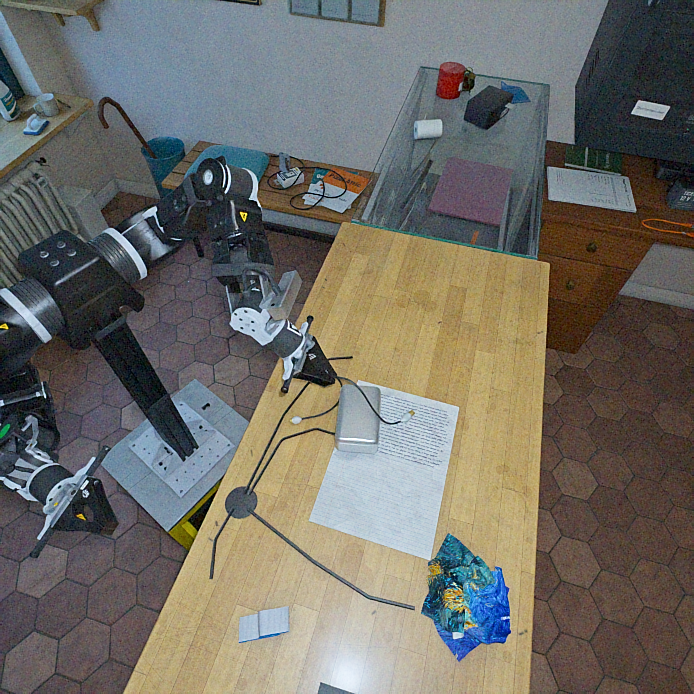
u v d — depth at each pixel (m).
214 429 1.397
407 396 0.936
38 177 2.117
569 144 1.874
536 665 1.462
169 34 2.030
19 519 1.698
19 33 2.050
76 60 2.258
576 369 2.133
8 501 1.736
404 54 1.830
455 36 1.734
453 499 0.814
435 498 0.814
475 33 1.709
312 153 2.291
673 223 1.601
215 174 0.718
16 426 0.768
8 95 2.060
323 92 2.039
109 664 1.445
